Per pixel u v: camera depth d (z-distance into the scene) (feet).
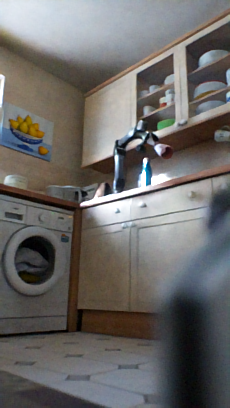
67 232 8.025
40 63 10.492
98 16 8.690
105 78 11.187
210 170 5.901
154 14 8.607
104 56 10.152
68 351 4.936
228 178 5.698
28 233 7.021
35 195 7.374
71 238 8.029
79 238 8.115
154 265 6.402
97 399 2.686
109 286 7.098
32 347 5.275
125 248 6.993
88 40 9.518
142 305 6.371
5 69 9.691
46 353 4.752
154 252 6.469
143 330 6.430
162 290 0.590
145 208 6.850
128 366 3.940
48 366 3.897
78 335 6.883
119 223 7.275
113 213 7.474
